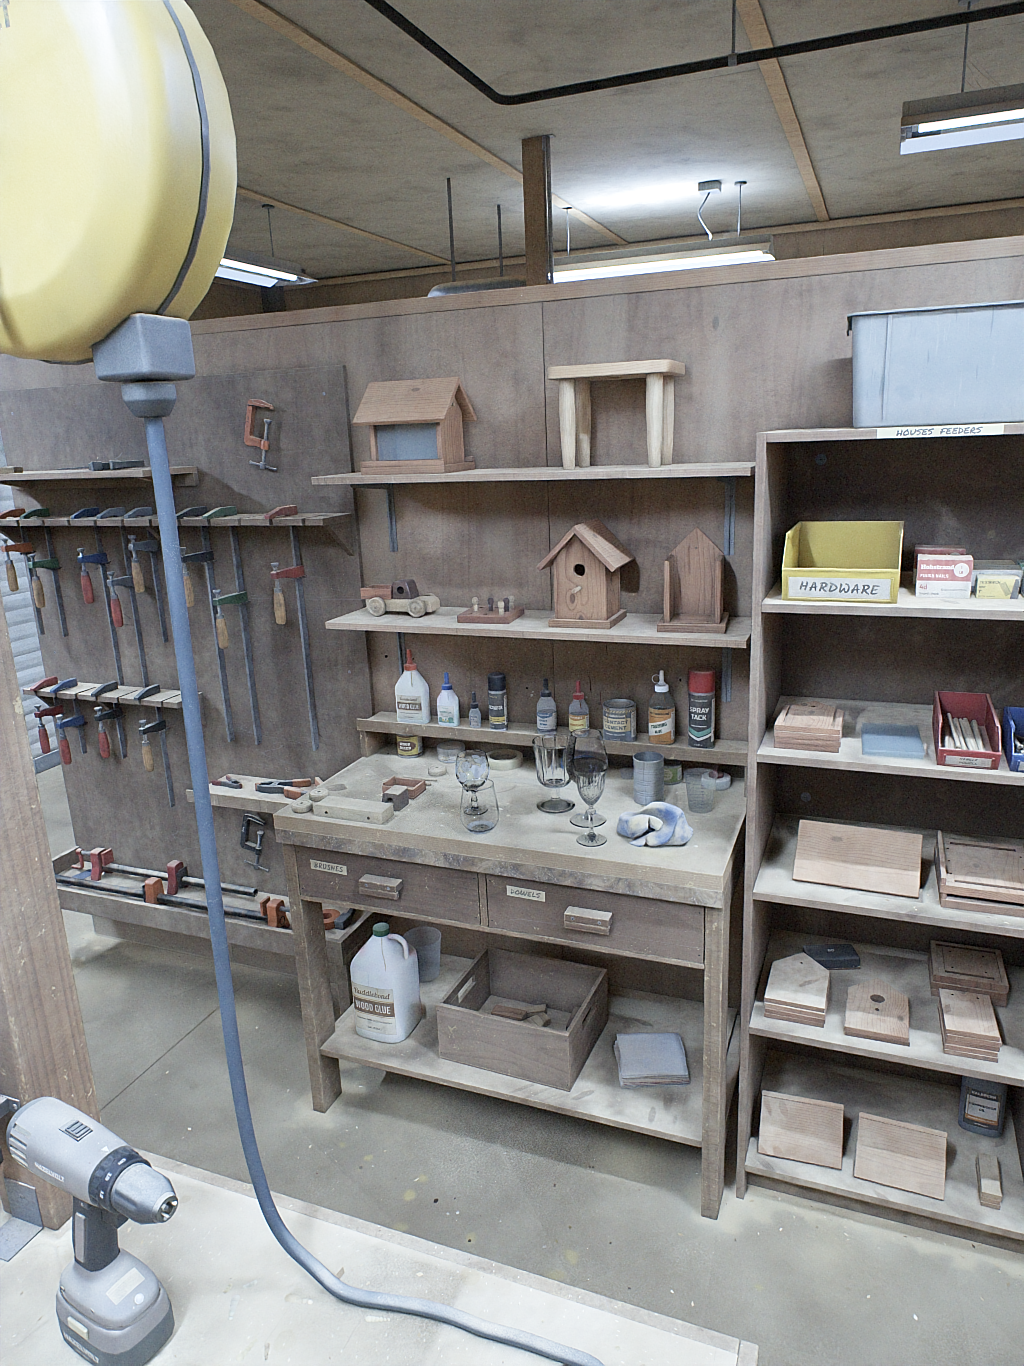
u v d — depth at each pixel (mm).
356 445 2509
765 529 1770
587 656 2419
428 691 2561
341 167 3989
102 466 2601
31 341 756
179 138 682
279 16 2525
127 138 669
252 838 2997
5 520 2835
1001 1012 2038
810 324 2022
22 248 720
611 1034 2441
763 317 2053
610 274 4974
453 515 2456
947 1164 2100
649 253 4699
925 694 2124
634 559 2305
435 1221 2125
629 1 2544
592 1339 938
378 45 2762
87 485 2845
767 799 2108
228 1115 2487
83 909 2982
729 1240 2044
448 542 2482
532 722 2530
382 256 5992
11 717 993
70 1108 940
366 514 2552
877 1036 1954
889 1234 2042
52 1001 1067
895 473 2027
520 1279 1008
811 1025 2018
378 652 2655
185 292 762
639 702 2399
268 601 2729
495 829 2105
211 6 2472
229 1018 940
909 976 2183
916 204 5143
